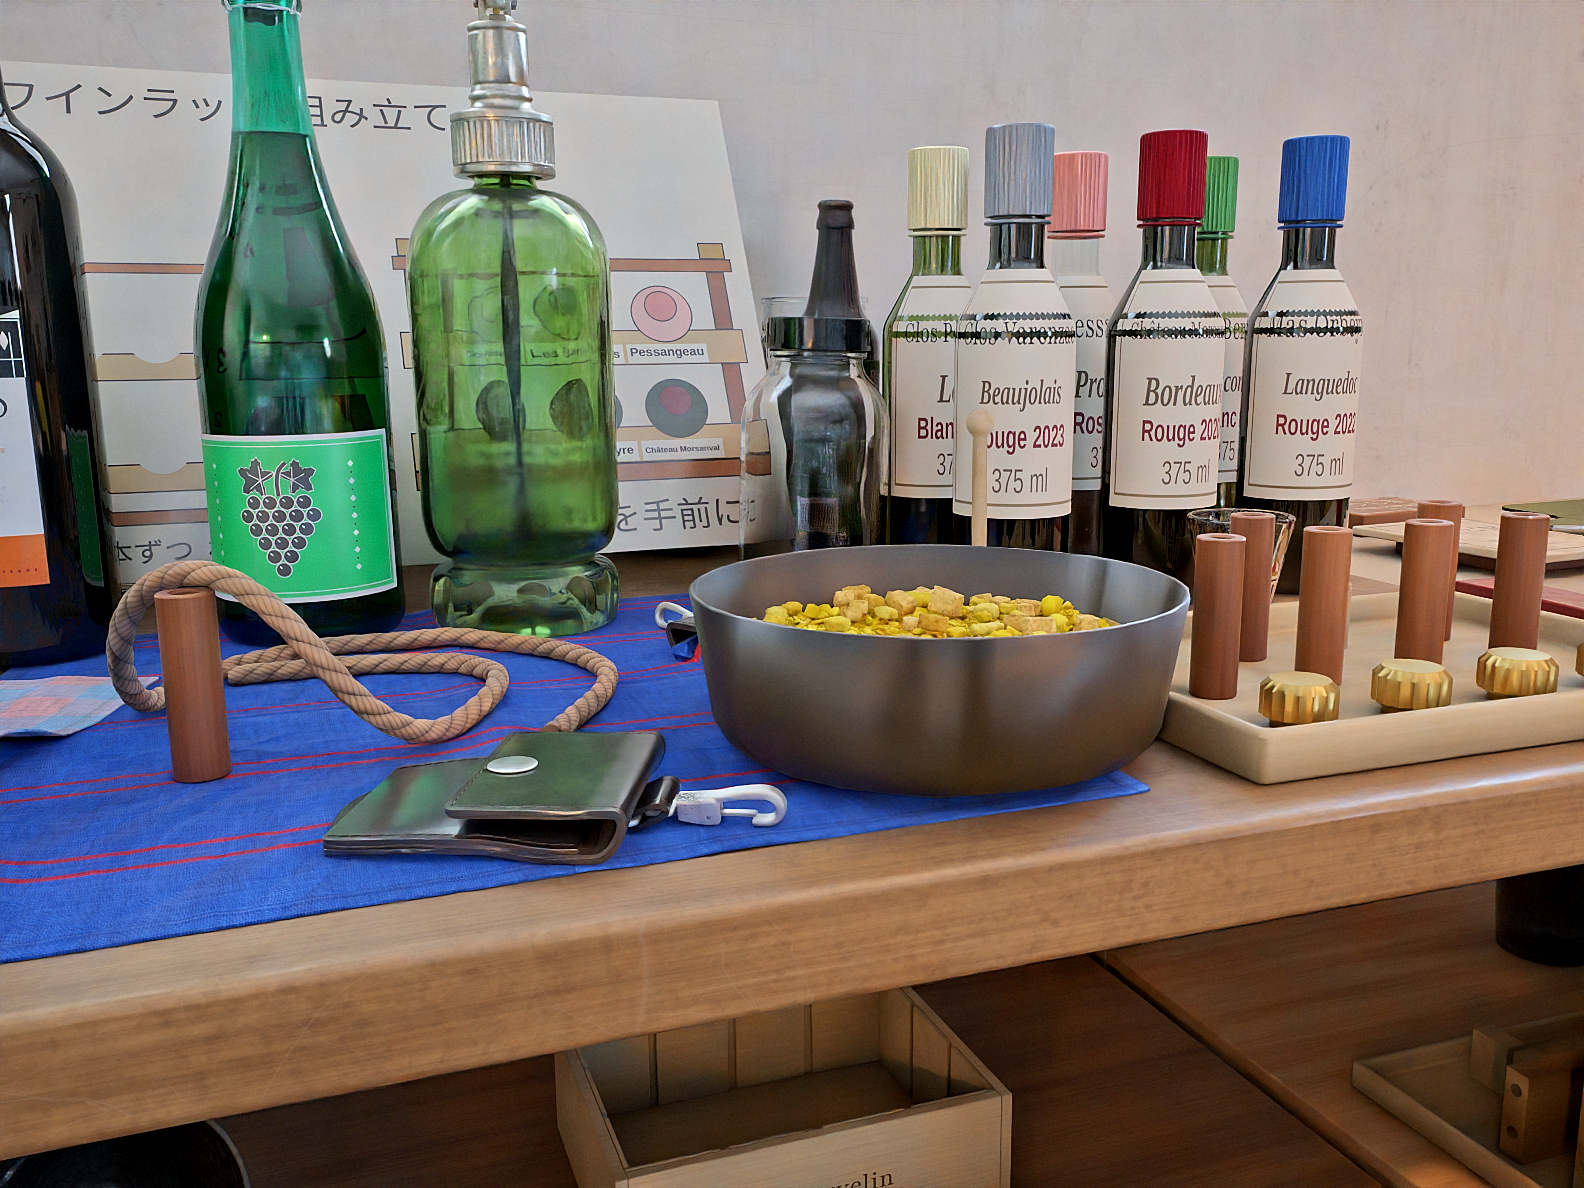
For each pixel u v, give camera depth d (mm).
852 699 403
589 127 848
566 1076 837
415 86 820
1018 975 1088
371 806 411
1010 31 1023
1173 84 1077
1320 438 728
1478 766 463
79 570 609
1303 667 546
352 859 386
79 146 747
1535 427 1270
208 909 355
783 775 455
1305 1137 873
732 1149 737
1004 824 412
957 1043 843
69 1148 756
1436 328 1210
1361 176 1153
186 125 769
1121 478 713
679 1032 896
